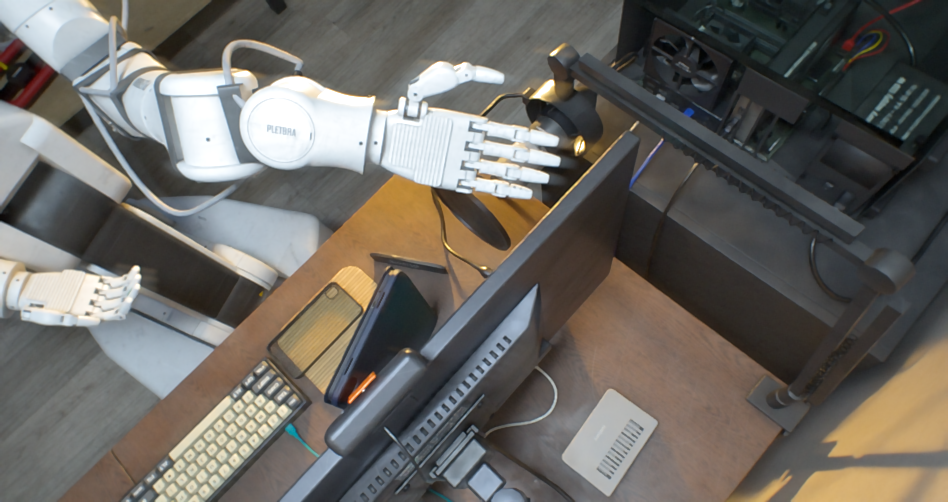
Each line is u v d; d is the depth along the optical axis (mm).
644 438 852
